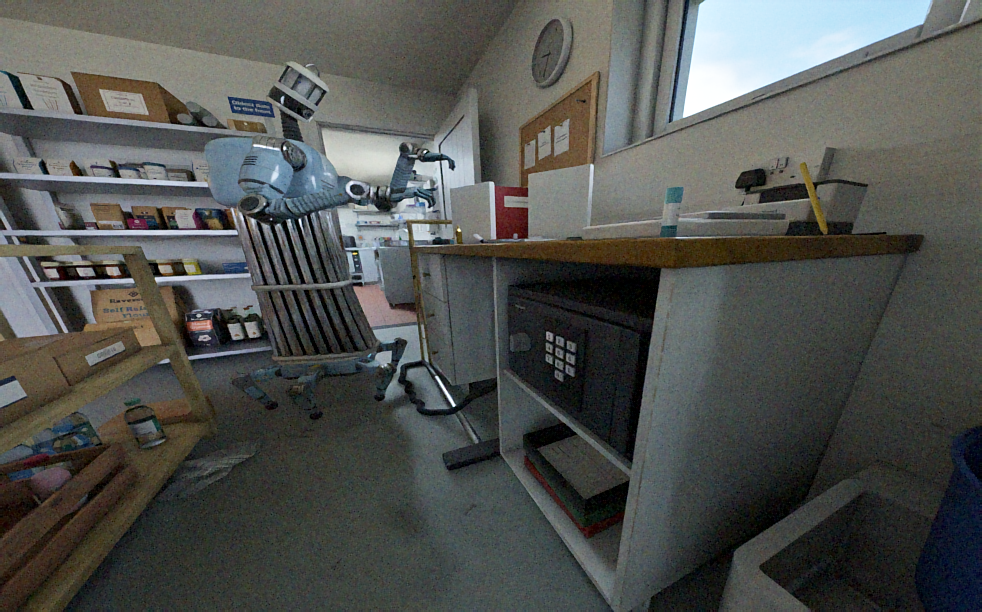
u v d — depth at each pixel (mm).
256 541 744
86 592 640
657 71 1073
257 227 1147
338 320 1310
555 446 852
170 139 1674
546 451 832
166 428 1091
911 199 543
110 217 1639
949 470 557
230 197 1077
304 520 799
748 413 489
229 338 2155
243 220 1137
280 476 956
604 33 1055
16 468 728
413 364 1808
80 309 1890
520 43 1494
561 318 544
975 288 502
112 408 1394
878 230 583
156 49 1702
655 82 1083
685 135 871
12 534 545
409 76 2069
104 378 763
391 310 3439
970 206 493
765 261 367
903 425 597
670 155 920
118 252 855
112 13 1474
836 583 608
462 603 607
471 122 1703
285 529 775
